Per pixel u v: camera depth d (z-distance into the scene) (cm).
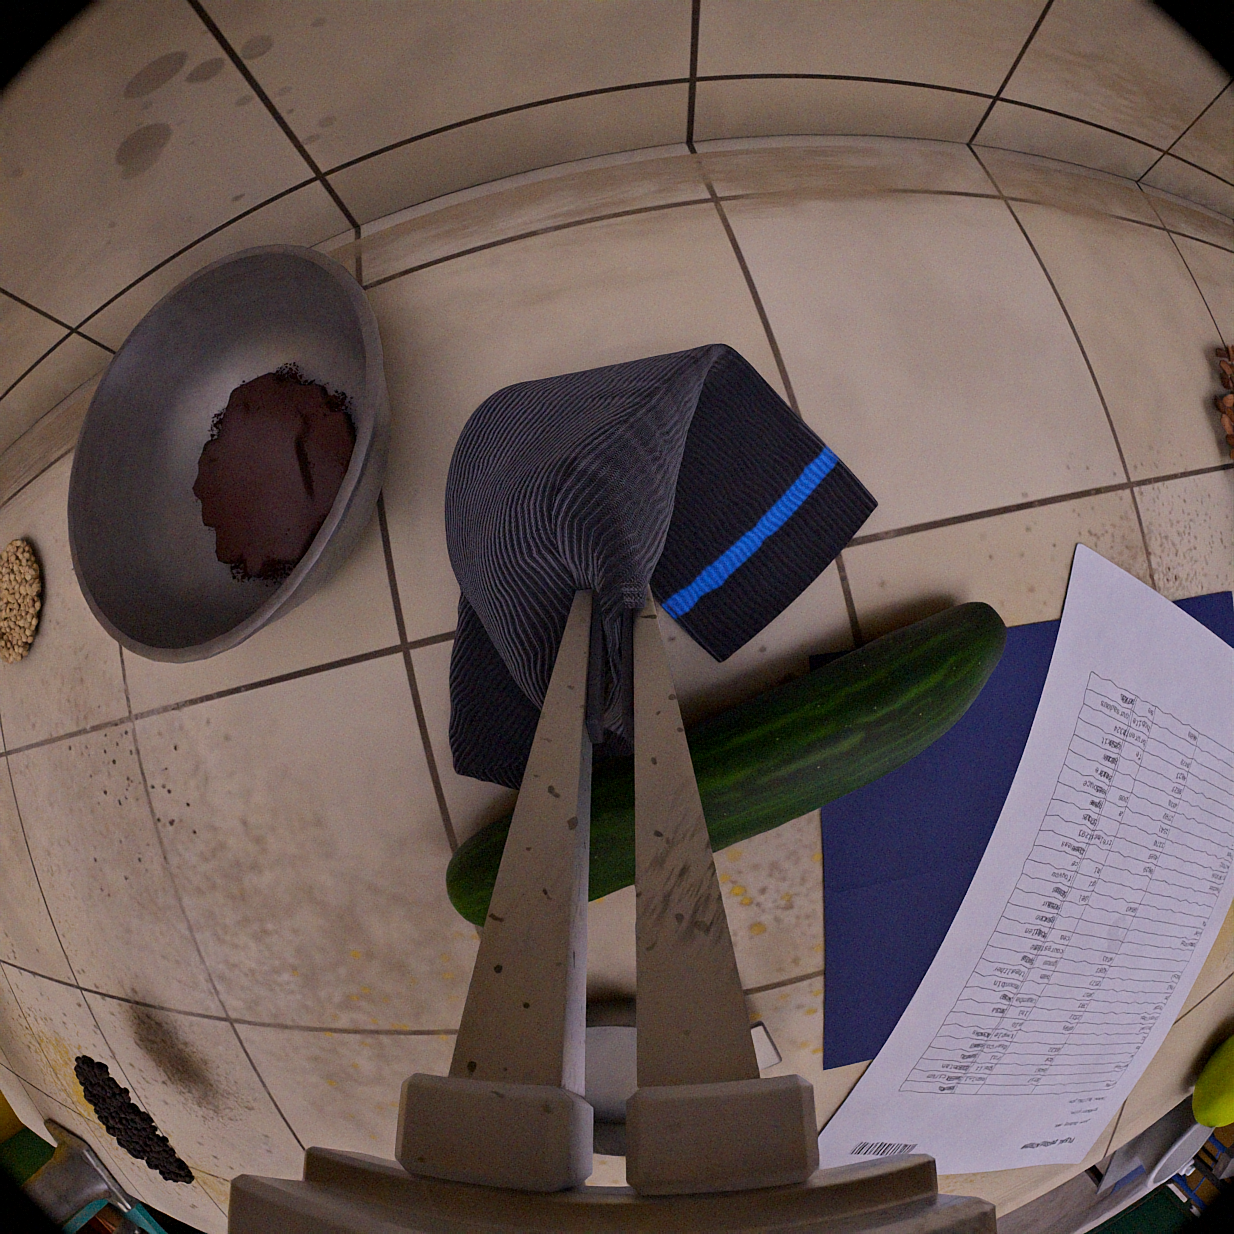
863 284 19.7
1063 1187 92.5
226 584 19.2
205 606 18.3
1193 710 18.2
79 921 20.7
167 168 12.5
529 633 12.6
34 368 17.9
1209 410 18.7
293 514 18.7
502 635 13.3
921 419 19.5
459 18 11.4
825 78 16.2
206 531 19.8
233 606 18.6
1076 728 18.6
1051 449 19.2
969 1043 18.3
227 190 15.3
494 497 13.1
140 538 17.8
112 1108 14.1
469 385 20.3
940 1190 18.0
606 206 20.3
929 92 16.3
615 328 20.1
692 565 19.3
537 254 20.4
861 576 19.4
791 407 19.7
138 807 20.6
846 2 11.7
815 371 19.7
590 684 9.5
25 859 21.1
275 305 17.3
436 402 20.4
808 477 19.2
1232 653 18.1
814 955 19.1
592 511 10.7
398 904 19.8
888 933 18.8
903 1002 18.6
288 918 20.1
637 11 12.5
